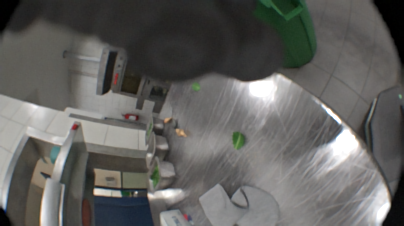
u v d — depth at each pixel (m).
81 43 1.424
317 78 0.590
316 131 0.097
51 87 1.096
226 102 0.246
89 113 0.633
